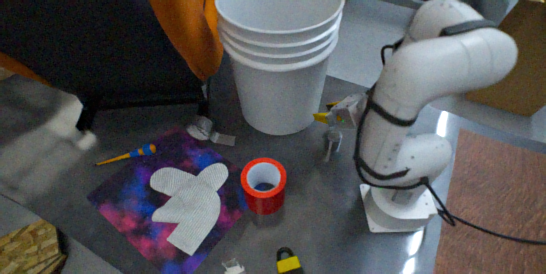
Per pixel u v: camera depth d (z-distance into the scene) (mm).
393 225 680
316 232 705
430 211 653
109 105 975
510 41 367
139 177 807
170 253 681
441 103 2016
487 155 830
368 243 687
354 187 777
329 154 843
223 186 784
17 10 533
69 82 784
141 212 745
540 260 661
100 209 751
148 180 801
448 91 372
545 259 663
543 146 848
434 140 515
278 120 825
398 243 686
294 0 816
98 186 792
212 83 1040
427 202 667
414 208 658
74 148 874
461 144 856
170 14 560
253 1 806
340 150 851
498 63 363
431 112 936
